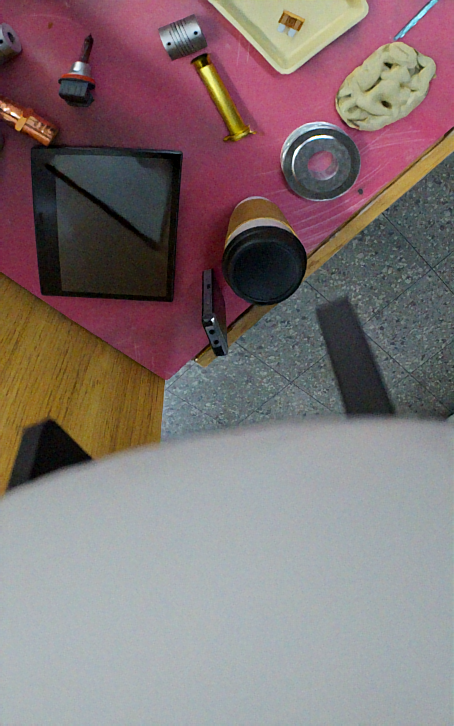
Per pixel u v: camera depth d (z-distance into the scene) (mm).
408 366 1756
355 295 1558
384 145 439
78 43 358
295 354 1679
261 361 1684
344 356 51
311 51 362
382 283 1540
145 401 537
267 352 1663
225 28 366
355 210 477
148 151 419
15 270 481
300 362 1701
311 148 415
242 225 397
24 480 57
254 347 1647
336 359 51
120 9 346
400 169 454
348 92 392
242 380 1727
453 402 1894
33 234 460
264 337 1626
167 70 383
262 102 408
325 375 1746
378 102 396
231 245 382
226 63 384
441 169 1324
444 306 1612
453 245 1476
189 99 401
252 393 1767
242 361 1677
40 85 376
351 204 473
